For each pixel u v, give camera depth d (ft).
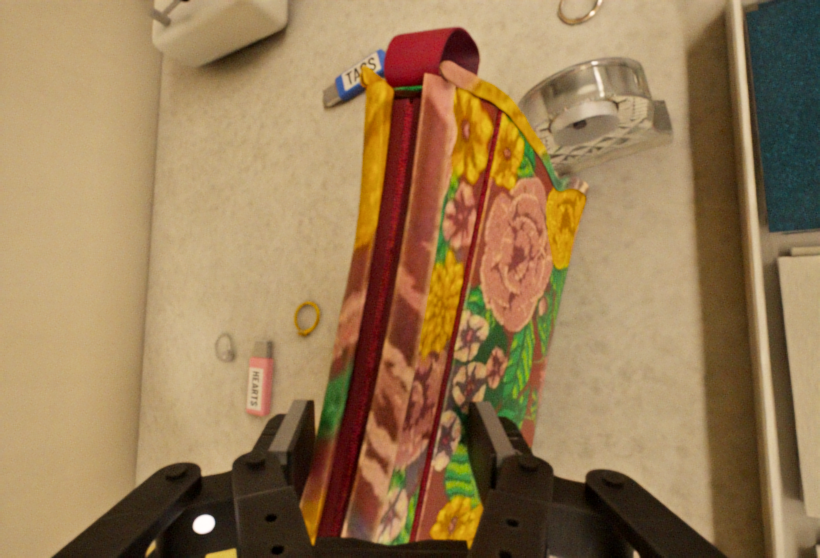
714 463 0.625
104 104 1.302
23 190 1.118
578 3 0.793
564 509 0.362
